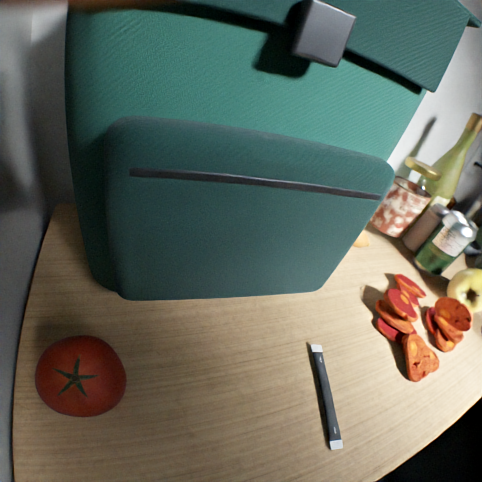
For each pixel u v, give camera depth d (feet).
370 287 1.185
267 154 0.473
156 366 0.691
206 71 0.426
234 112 0.499
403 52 0.421
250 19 0.368
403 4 0.342
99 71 0.384
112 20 0.322
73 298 0.786
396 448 0.600
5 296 0.687
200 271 0.657
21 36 0.578
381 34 0.389
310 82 0.479
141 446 0.510
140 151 0.407
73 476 0.403
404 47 0.412
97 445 0.481
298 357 0.818
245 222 0.575
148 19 0.334
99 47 0.354
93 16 0.314
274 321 0.917
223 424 0.603
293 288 0.819
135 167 0.424
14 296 0.757
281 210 0.574
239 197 0.524
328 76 0.475
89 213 0.622
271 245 0.649
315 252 0.712
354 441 0.612
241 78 0.450
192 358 0.739
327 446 0.594
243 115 0.508
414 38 0.398
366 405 0.713
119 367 0.538
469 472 2.522
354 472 0.536
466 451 2.842
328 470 0.537
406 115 0.580
